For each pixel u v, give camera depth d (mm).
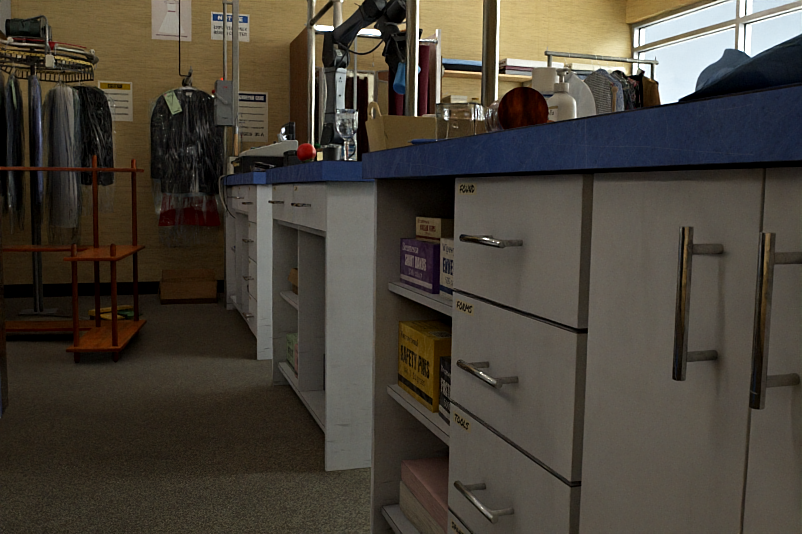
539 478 993
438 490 1570
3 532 1799
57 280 5741
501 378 1040
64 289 5760
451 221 1563
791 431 593
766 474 618
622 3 7037
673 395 732
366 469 2274
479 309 1170
